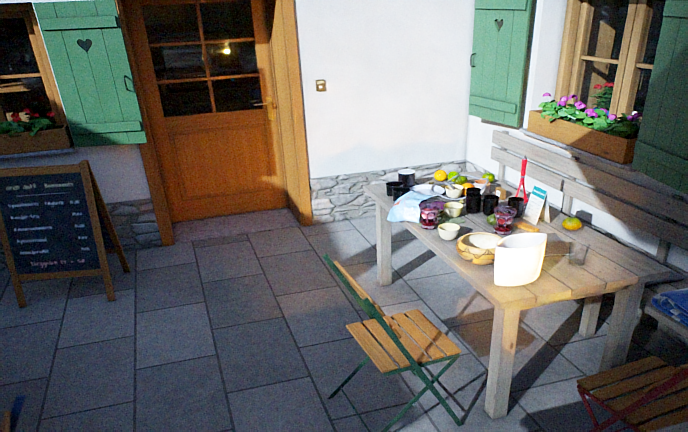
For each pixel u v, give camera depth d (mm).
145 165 4010
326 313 3363
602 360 2614
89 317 3423
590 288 2207
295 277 3793
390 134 4440
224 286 3716
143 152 3964
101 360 3016
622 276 2261
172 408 2648
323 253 4116
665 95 2613
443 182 3394
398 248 4146
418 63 4234
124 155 3953
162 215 4216
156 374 2888
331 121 4257
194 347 3093
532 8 3547
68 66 3515
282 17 3817
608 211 3192
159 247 4322
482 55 3908
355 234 4407
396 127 4427
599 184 3217
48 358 3051
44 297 3671
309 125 4224
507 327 2257
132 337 3206
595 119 3175
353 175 4511
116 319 3390
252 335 3179
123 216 4148
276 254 4131
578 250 2489
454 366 2856
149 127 4213
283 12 3797
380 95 4268
